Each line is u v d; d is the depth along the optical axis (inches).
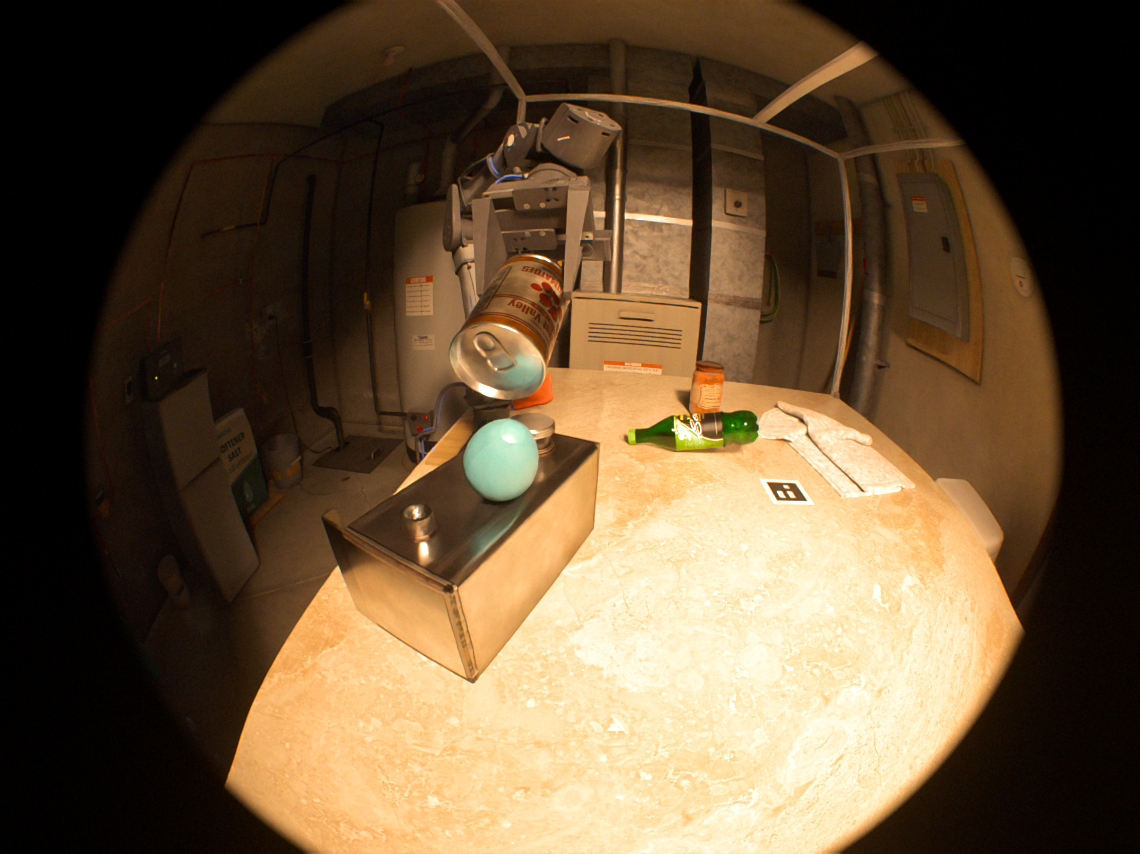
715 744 8.58
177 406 30.15
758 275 59.83
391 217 85.67
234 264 51.89
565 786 7.52
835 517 19.75
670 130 54.04
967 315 25.57
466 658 10.25
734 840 4.32
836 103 33.69
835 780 5.11
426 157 67.50
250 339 65.07
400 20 18.05
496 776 7.68
